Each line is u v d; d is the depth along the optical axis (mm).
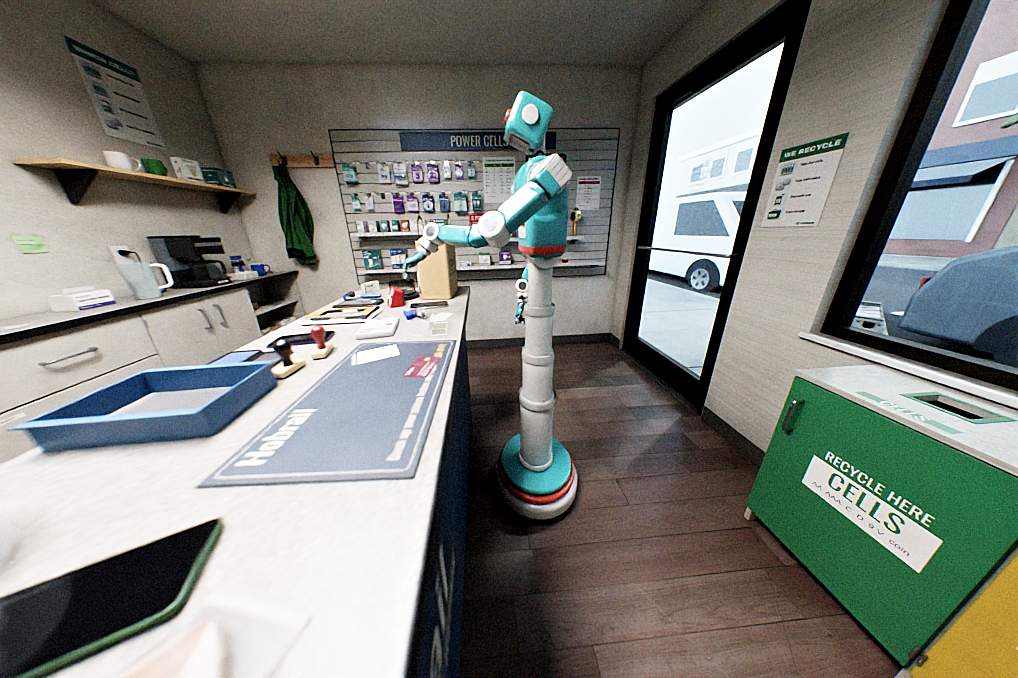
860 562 730
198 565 221
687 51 1607
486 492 1209
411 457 329
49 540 251
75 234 1269
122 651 182
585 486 1224
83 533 256
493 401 1850
